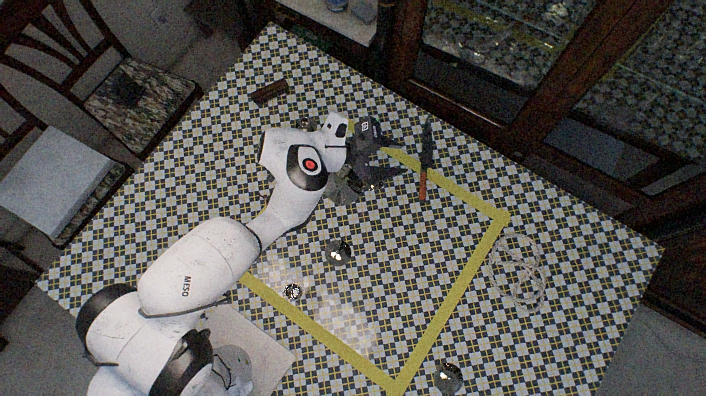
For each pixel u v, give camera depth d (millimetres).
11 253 2225
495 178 1385
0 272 1747
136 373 570
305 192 782
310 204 821
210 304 603
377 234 1335
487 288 1276
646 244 1306
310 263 1311
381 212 1357
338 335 1243
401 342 1233
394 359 1219
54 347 2073
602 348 1216
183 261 585
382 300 1272
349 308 1266
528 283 1277
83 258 1333
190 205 1380
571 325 1237
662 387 1957
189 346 585
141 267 1319
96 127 2319
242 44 2430
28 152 1822
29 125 1817
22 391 2014
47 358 2058
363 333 1243
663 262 1686
